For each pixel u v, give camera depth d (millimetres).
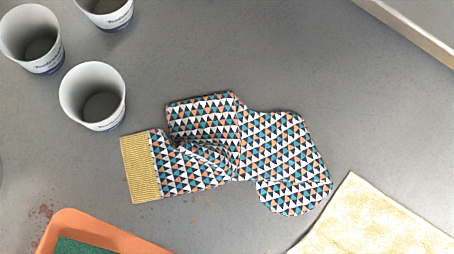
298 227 783
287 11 853
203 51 841
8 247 782
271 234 782
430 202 788
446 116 815
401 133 810
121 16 802
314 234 776
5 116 823
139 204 793
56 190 799
